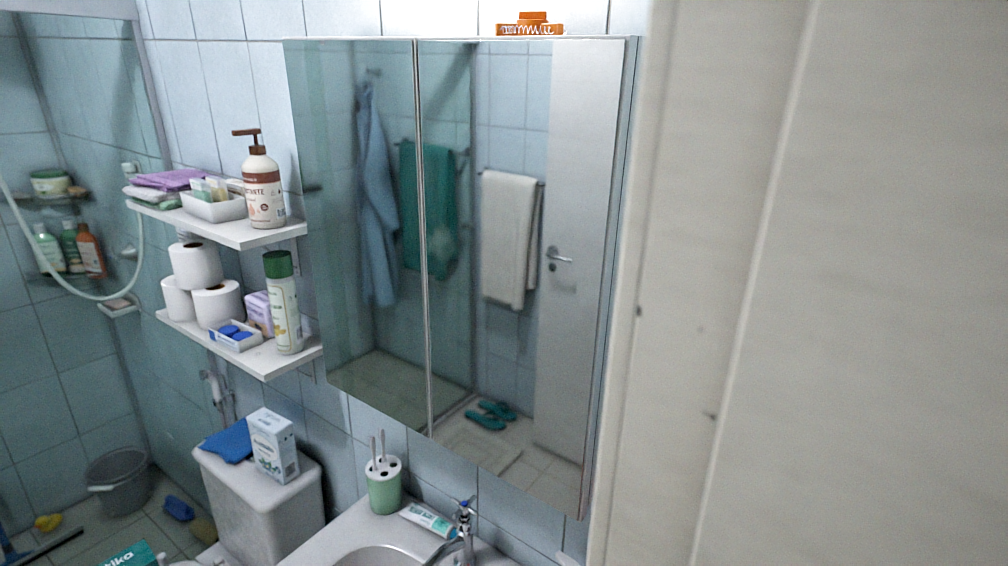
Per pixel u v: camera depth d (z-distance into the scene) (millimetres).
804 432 164
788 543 179
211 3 1124
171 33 1254
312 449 1481
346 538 1121
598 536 254
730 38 155
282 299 1153
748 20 151
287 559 1073
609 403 227
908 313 139
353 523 1157
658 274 190
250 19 1062
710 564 200
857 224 140
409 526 1151
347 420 1318
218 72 1188
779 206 149
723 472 185
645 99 179
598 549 257
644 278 194
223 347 1235
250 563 1506
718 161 167
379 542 1114
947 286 133
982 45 117
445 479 1143
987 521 143
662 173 178
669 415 205
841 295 147
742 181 164
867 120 132
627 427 219
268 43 1053
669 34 169
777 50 149
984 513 143
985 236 126
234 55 1132
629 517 233
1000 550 144
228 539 1559
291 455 1363
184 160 1411
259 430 1340
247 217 1173
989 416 136
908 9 122
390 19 849
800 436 165
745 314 164
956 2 117
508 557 1085
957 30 119
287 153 1127
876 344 146
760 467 176
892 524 158
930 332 138
